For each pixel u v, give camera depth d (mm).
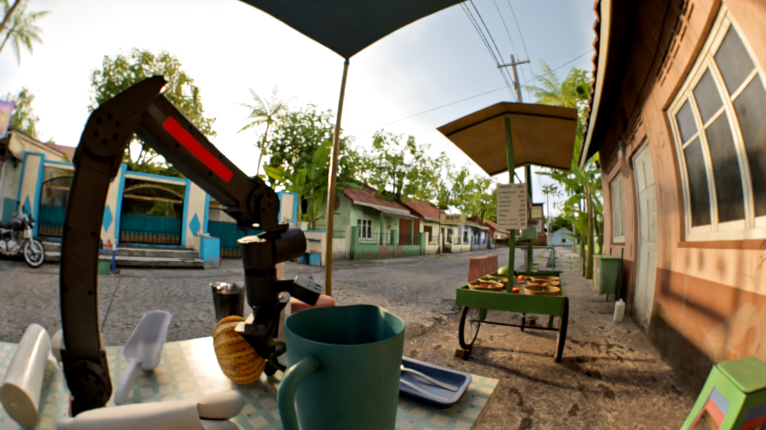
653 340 1427
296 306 564
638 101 1743
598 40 1410
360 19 1090
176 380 280
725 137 564
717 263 675
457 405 345
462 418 308
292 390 146
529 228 2408
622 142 2574
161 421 71
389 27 1197
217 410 135
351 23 1114
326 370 183
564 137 1668
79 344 92
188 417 83
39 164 1704
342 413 183
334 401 183
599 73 1686
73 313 94
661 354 1194
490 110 1586
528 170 2620
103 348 120
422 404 352
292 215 9251
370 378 192
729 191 601
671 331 1129
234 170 303
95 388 88
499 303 1524
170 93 5208
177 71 5898
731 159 545
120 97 131
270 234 382
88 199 122
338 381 183
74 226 106
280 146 11423
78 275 107
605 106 2512
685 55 667
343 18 1062
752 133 319
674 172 1249
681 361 855
